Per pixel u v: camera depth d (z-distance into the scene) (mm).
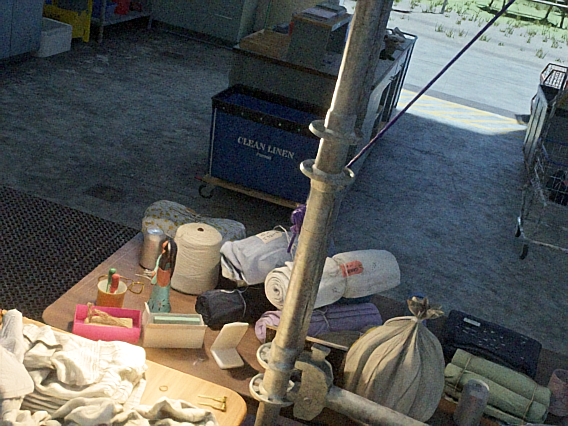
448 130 7692
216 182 4830
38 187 4575
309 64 4967
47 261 3817
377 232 5023
